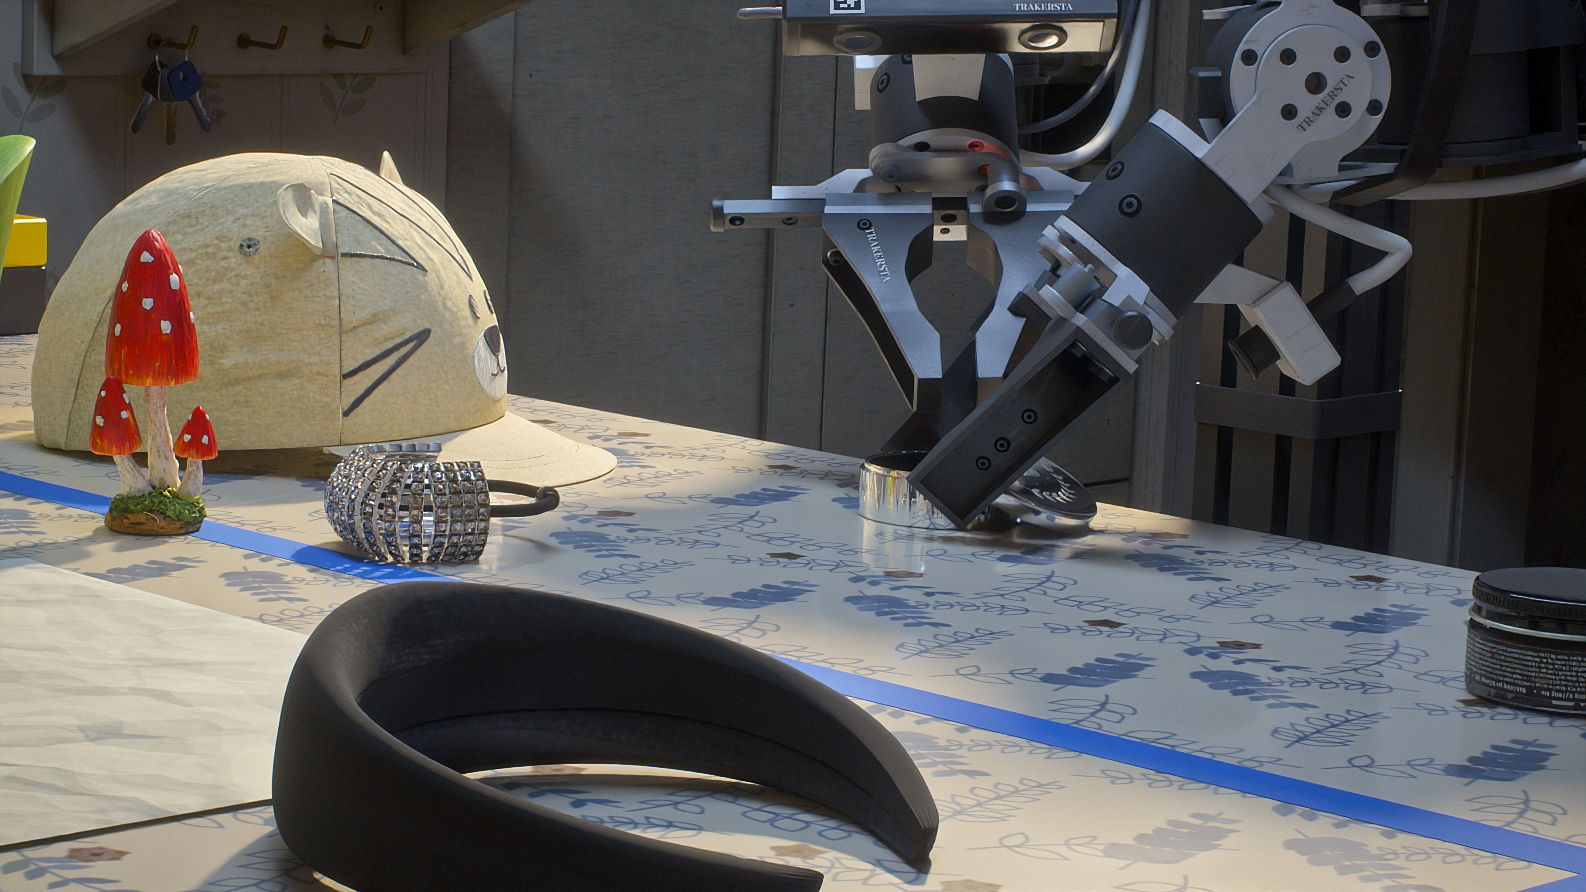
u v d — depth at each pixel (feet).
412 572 3.924
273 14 8.284
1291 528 5.119
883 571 4.049
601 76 9.275
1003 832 2.935
